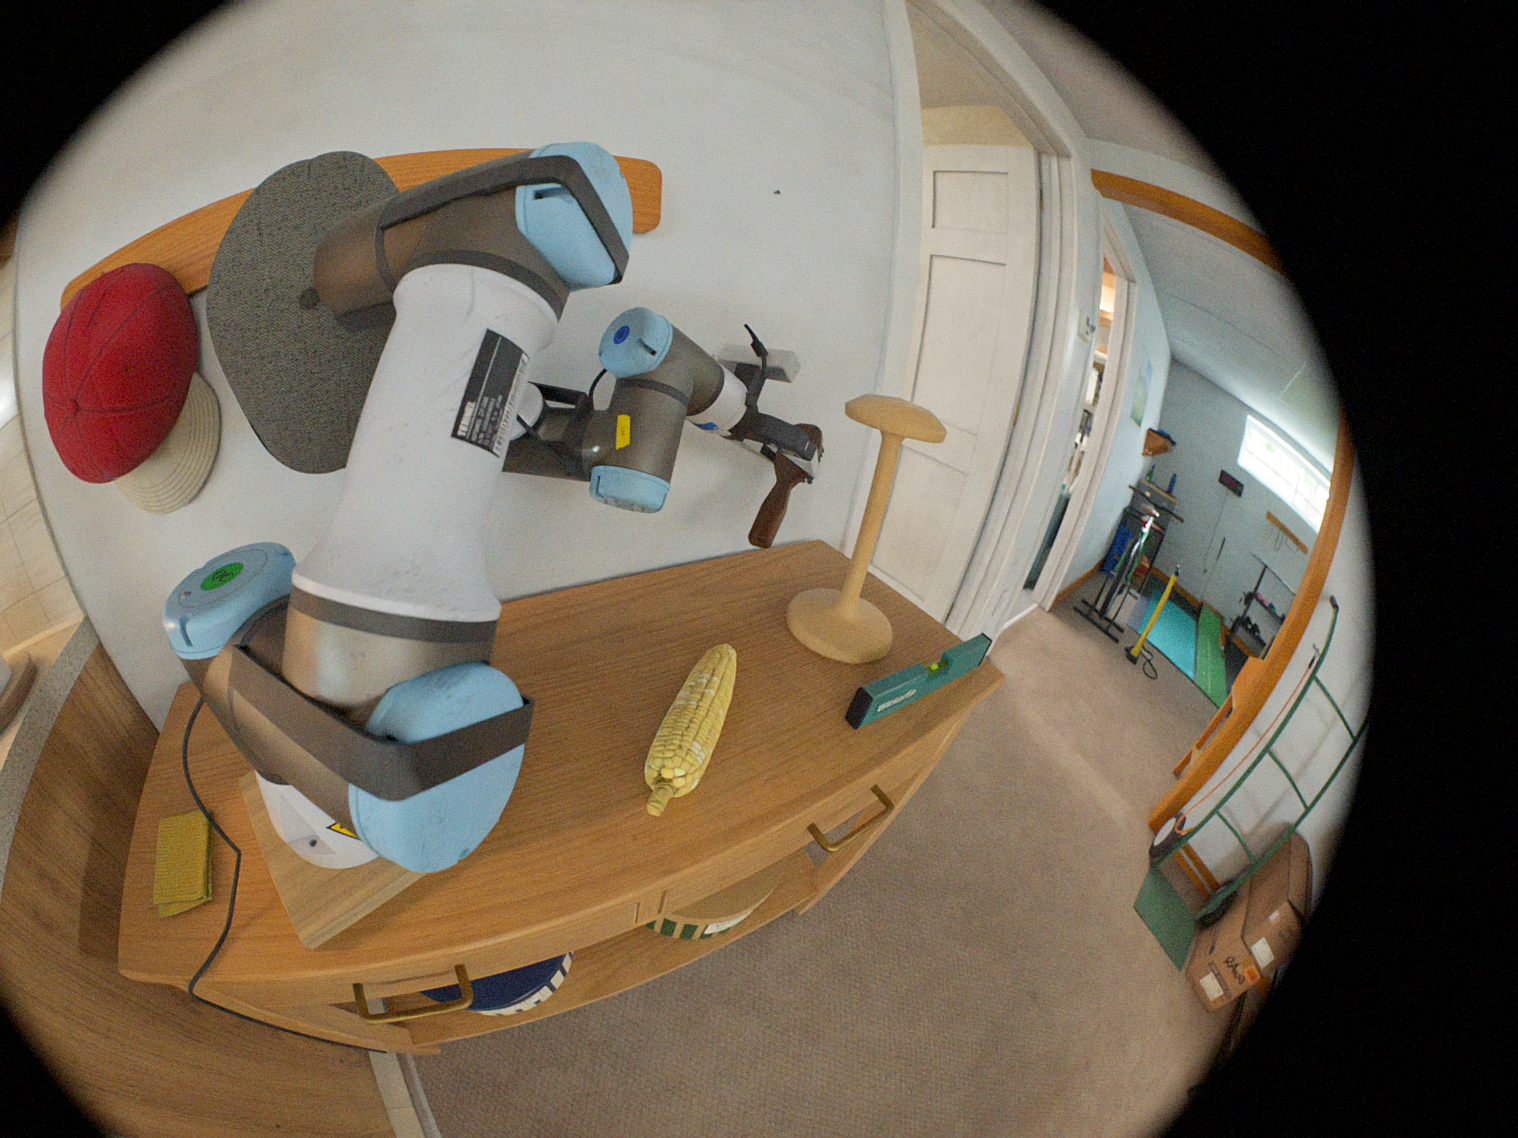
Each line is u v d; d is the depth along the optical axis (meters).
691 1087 0.585
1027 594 2.174
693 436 0.555
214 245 0.195
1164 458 2.338
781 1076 0.588
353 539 0.140
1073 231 0.560
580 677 0.455
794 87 0.285
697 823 0.327
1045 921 0.740
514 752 0.194
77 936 0.120
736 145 0.335
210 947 0.183
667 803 0.341
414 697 0.140
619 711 0.420
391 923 0.243
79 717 0.251
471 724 0.157
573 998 0.646
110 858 0.230
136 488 0.266
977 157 0.658
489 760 0.173
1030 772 1.173
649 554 0.632
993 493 1.227
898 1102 0.474
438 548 0.152
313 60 0.110
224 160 0.146
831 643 0.481
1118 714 1.333
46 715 0.192
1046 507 1.252
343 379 0.277
